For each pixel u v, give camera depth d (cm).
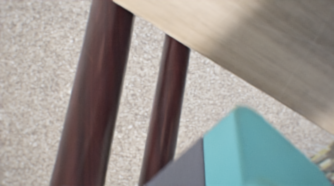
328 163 162.9
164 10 36.0
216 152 8.4
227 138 8.4
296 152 9.3
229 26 36.8
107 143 52.0
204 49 37.7
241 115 8.7
